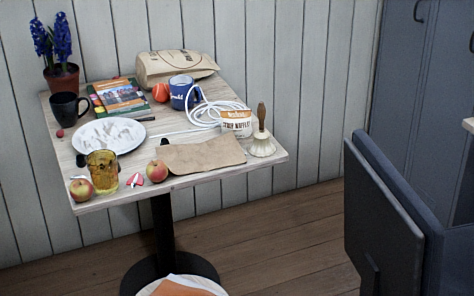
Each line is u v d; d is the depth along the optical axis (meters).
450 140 2.260
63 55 1.936
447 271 1.736
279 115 2.576
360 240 1.624
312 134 2.698
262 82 2.458
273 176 2.739
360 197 1.546
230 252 2.491
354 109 2.718
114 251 2.514
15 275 2.413
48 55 1.963
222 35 2.282
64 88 2.007
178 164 1.728
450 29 2.125
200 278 1.756
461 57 2.105
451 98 2.202
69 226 2.460
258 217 2.670
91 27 2.079
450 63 2.165
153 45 2.198
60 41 1.933
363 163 1.479
